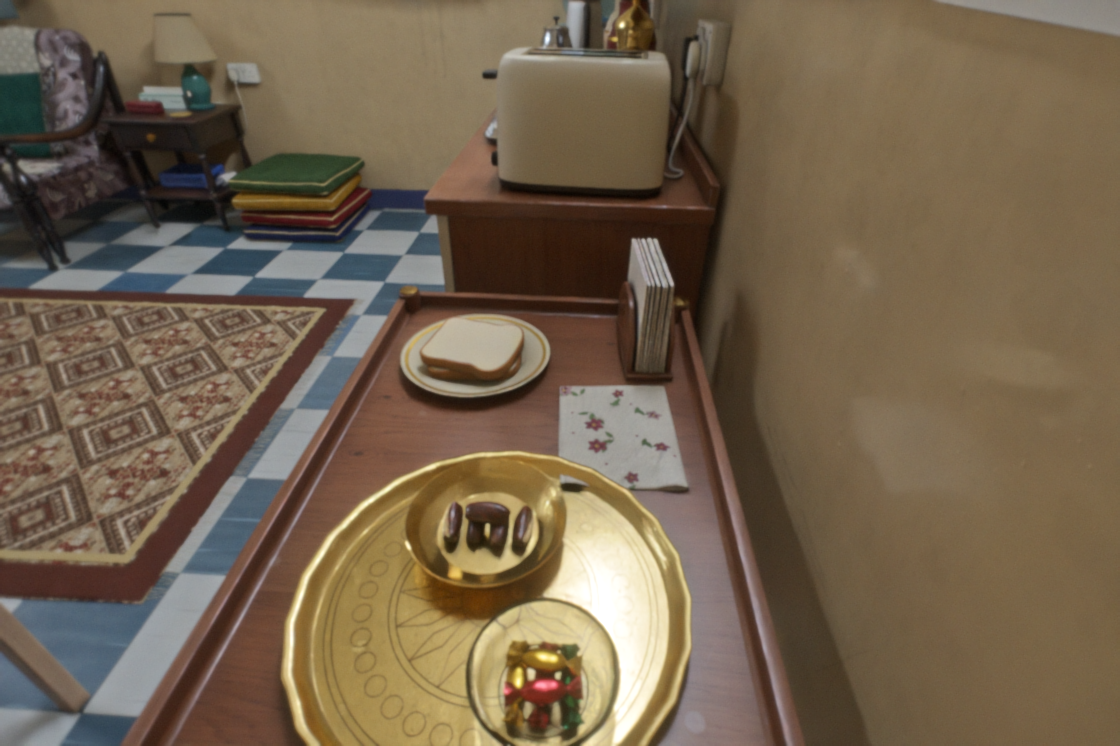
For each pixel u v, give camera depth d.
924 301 0.343
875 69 0.416
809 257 0.524
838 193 0.469
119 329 2.147
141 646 1.151
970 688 0.289
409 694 0.391
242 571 0.447
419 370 0.692
